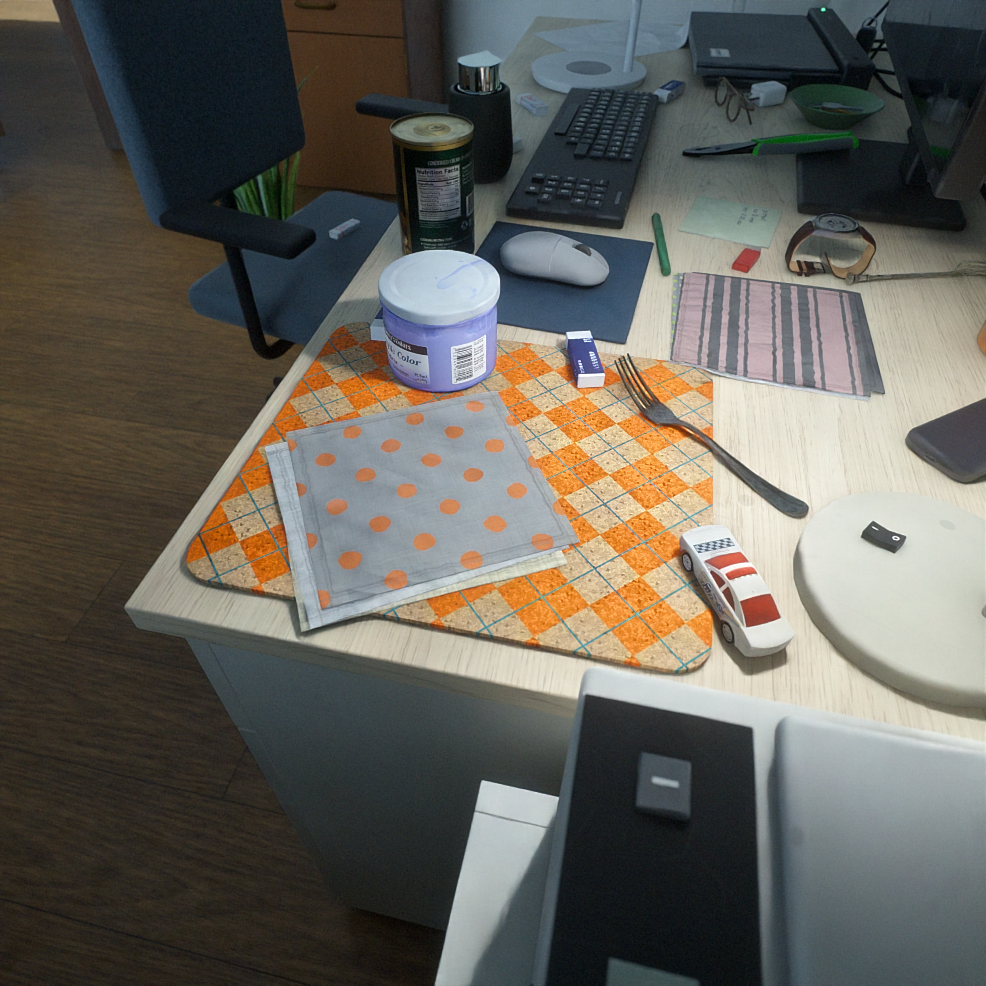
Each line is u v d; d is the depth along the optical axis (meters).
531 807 0.396
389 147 2.175
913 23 0.808
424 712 0.476
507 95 0.817
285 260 1.292
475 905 0.362
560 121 0.985
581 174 0.860
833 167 0.877
